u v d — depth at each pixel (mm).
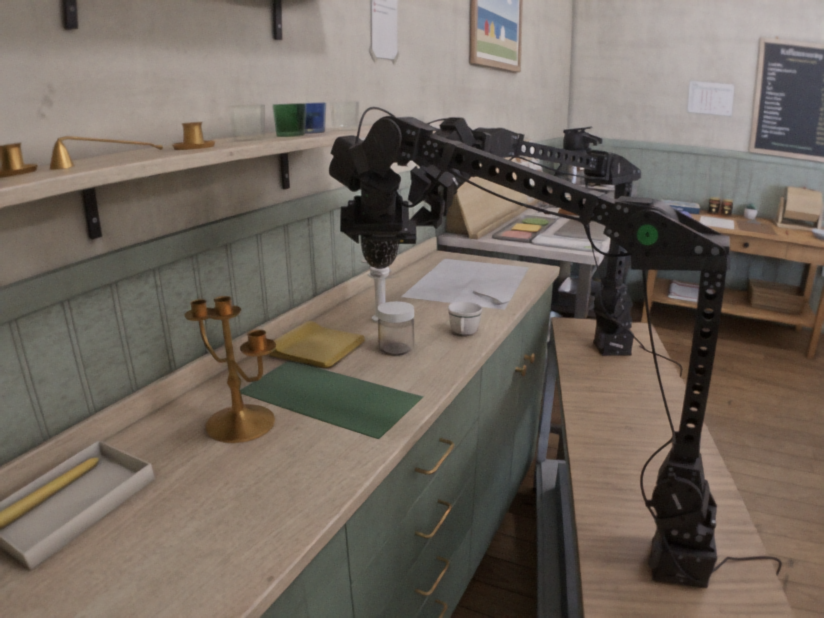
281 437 927
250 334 829
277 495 787
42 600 571
